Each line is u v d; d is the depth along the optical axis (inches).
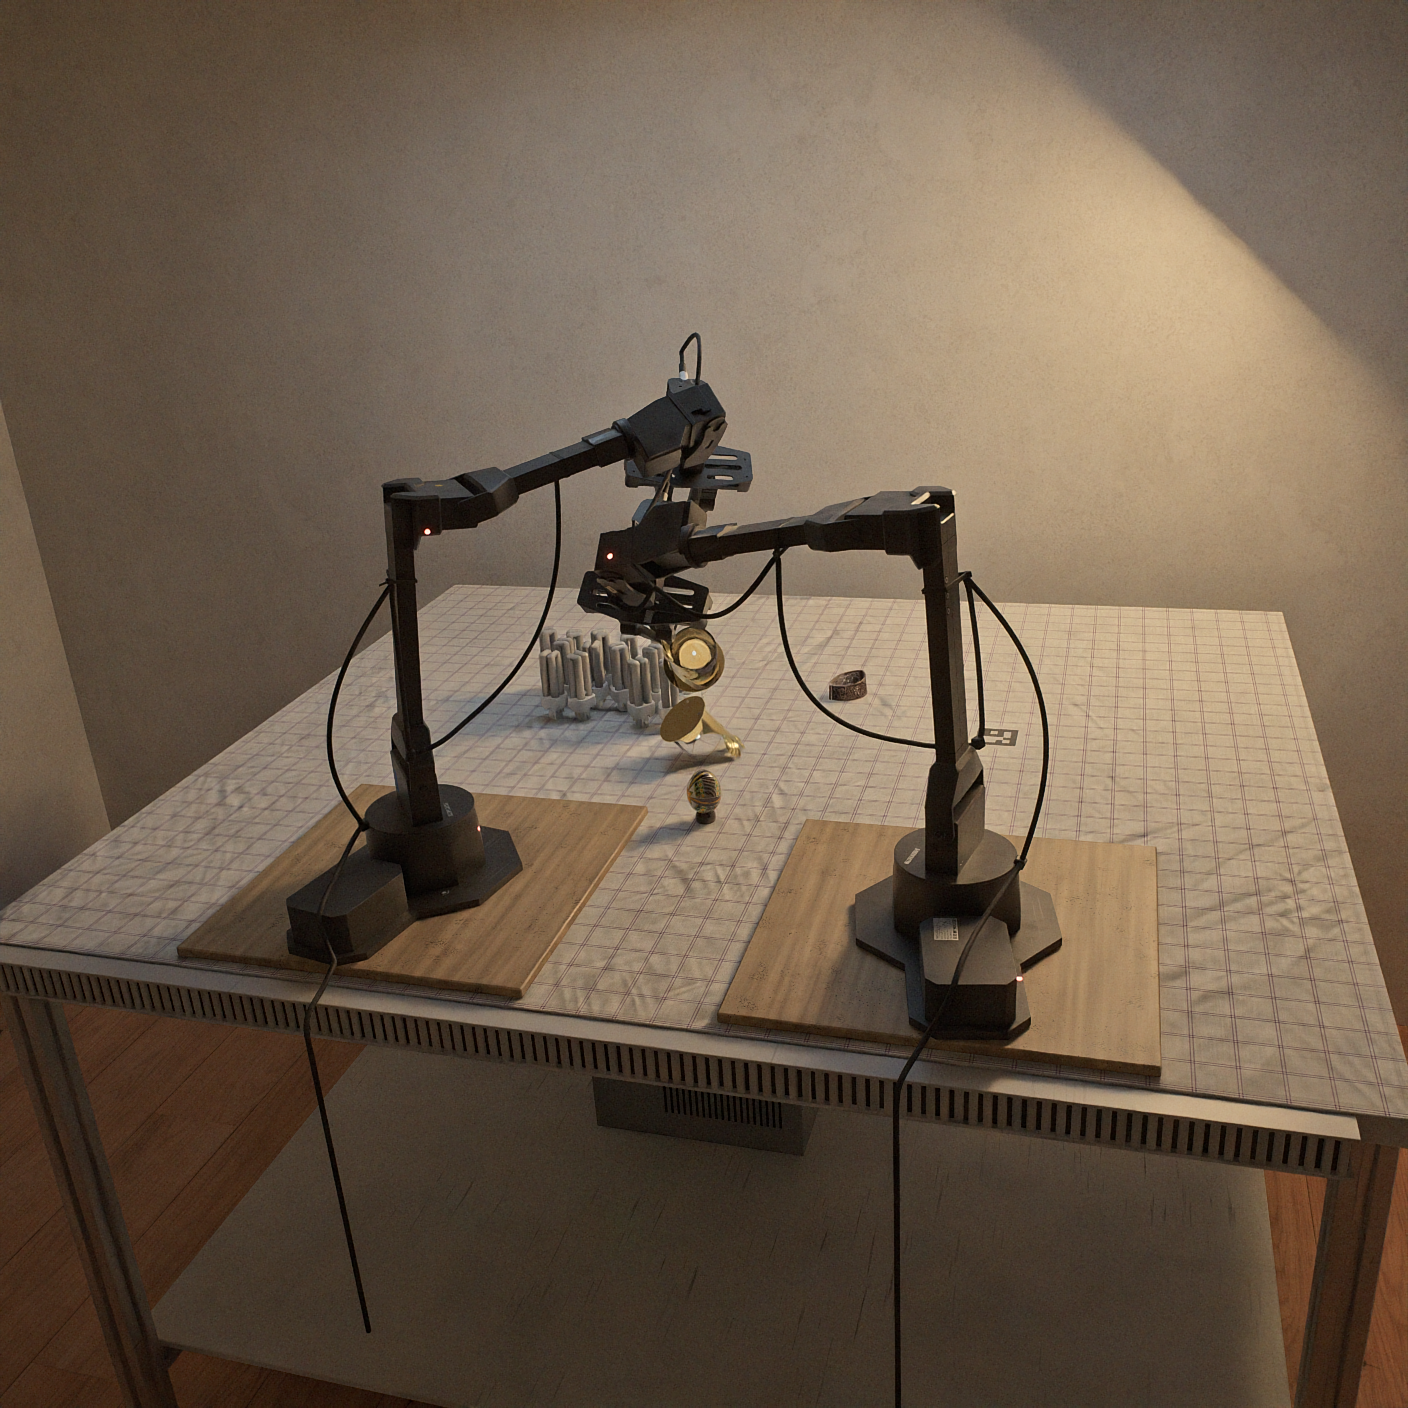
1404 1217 86.63
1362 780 97.79
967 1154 81.06
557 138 96.19
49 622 125.36
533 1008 53.13
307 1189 81.73
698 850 63.89
